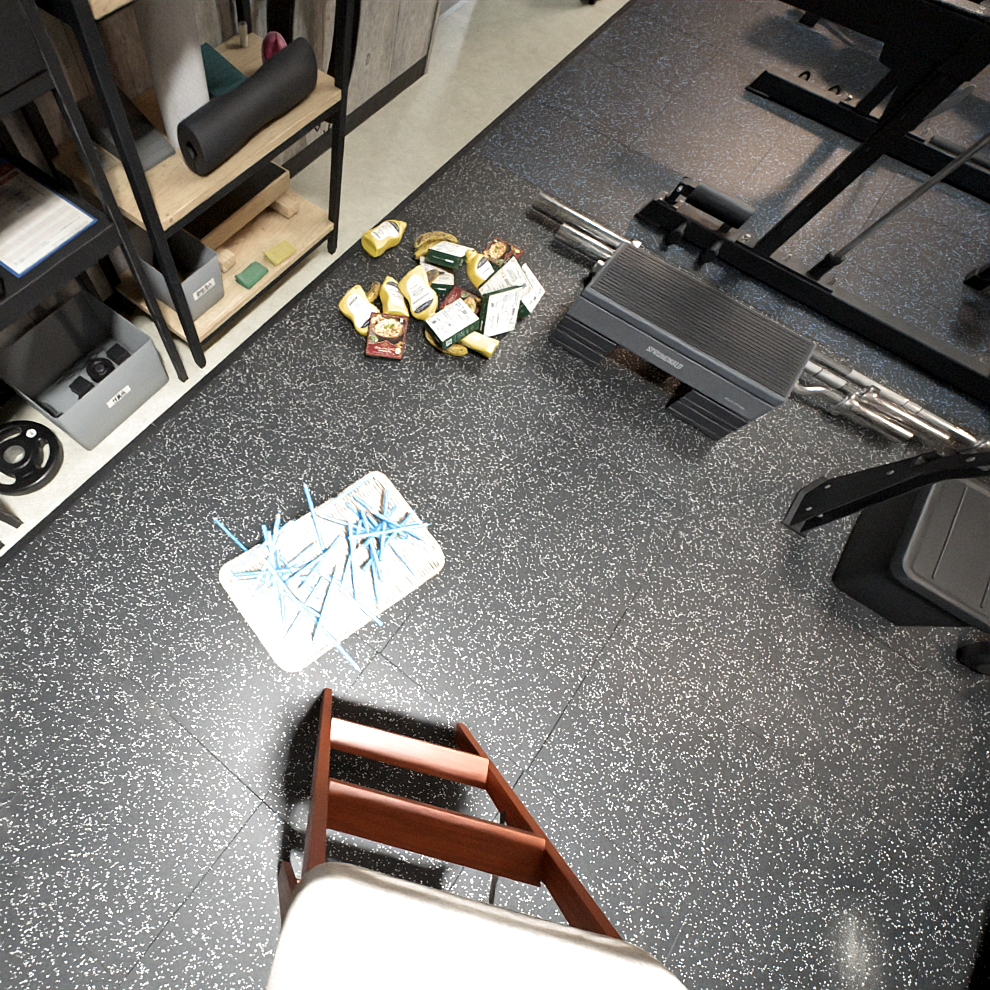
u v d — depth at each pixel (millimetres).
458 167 1601
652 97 1760
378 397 1296
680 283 1200
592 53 1834
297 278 1421
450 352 1329
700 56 1853
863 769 1035
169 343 1140
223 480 1200
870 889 962
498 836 596
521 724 1039
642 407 1317
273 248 1291
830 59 1878
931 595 999
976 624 986
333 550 815
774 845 981
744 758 1033
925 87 1031
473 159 1616
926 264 1534
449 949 371
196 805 967
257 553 807
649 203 1508
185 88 859
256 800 973
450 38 1832
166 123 925
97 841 940
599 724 1045
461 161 1611
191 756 995
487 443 1262
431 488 1214
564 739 1032
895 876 971
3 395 1235
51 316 1140
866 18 1017
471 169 1600
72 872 922
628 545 1183
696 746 1038
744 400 1156
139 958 886
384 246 1423
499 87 1746
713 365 1139
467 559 1156
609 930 466
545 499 1216
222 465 1214
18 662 1043
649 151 1662
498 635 1100
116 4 622
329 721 844
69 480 1185
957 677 1107
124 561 1124
